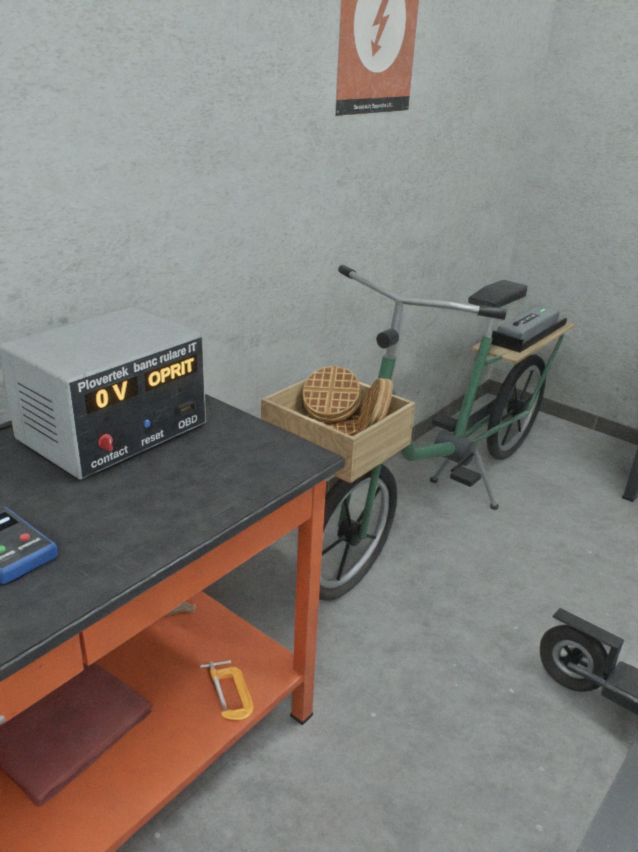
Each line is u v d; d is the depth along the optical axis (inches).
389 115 98.30
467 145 116.80
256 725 80.65
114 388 59.00
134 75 66.75
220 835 69.52
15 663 43.34
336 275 101.57
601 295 135.52
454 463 132.13
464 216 124.14
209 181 77.98
